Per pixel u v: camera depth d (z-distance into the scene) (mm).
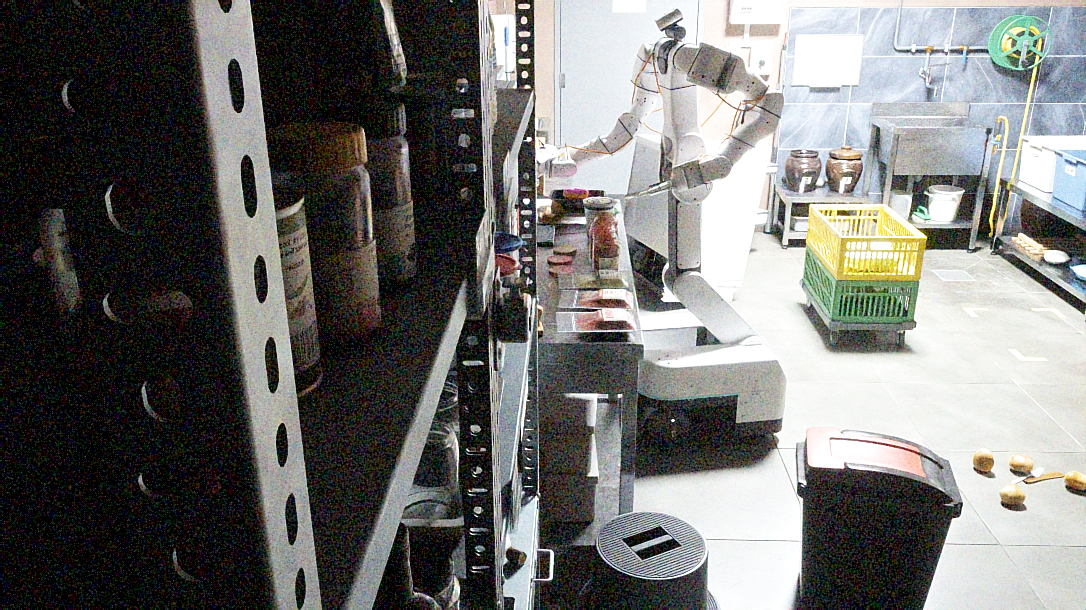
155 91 862
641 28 5799
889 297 4611
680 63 3008
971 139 5500
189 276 211
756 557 2844
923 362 4211
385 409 483
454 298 642
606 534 2288
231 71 930
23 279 623
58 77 195
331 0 849
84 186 204
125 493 234
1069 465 3347
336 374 524
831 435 2569
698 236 3364
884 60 5797
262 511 236
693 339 3698
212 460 229
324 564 359
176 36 191
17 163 820
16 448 446
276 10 876
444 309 621
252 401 227
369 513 392
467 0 1263
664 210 4793
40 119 815
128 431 227
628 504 2480
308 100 881
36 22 191
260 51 889
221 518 236
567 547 2589
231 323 216
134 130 199
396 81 1463
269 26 880
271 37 877
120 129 199
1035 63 5584
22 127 819
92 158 201
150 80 195
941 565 2800
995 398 3861
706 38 5803
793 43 5782
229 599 245
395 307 626
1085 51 5725
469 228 810
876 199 6130
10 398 498
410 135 871
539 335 2341
